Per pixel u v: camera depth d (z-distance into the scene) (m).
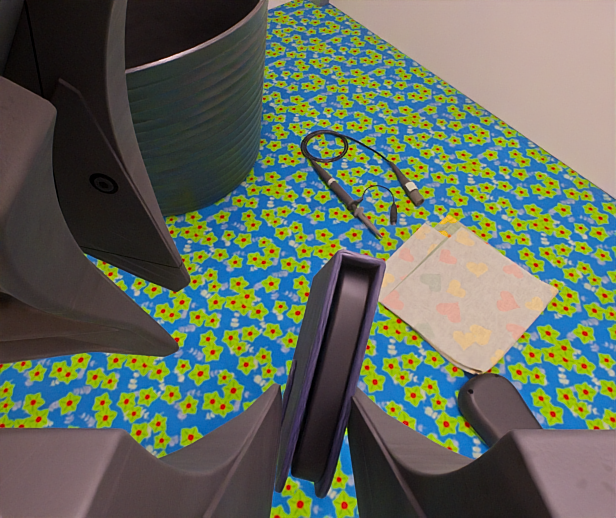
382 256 0.504
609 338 0.438
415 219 0.531
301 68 0.712
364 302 0.125
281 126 0.635
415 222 0.529
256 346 0.450
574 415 0.399
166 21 0.571
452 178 0.566
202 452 0.076
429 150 0.596
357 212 0.524
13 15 0.072
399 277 0.485
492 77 0.599
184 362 0.444
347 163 0.588
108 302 0.103
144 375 0.438
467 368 0.417
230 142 0.477
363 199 0.552
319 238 0.522
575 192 0.544
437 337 0.439
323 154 0.599
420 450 0.077
